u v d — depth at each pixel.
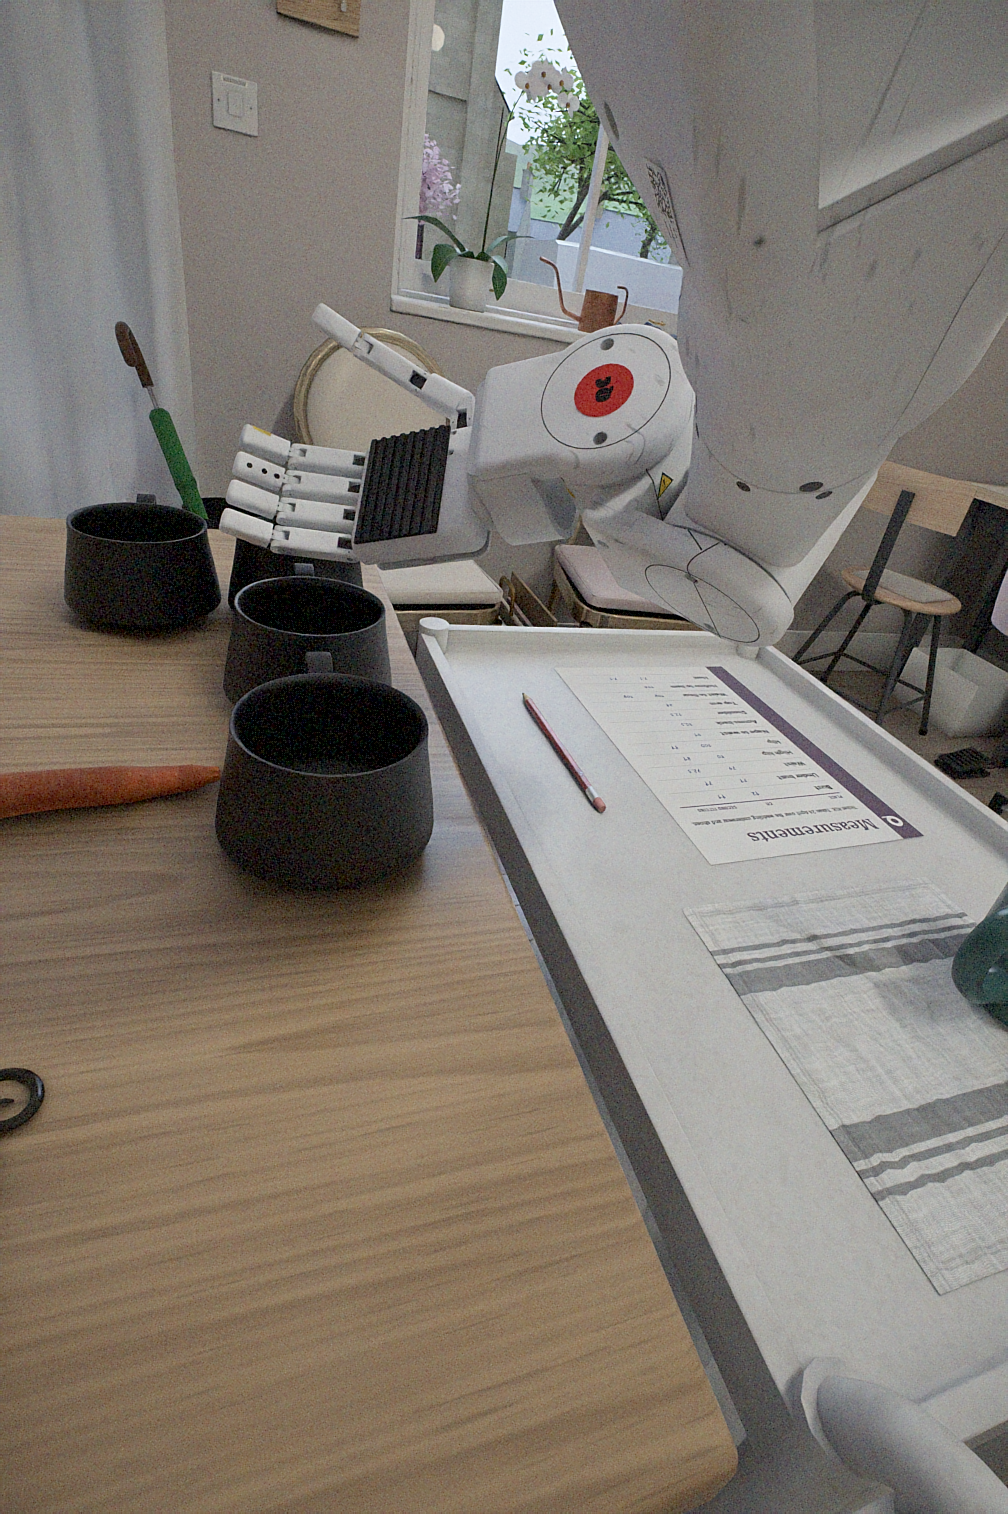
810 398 0.195
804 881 0.509
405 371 0.461
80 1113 0.249
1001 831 0.578
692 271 0.151
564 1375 0.210
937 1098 0.372
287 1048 0.283
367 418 1.712
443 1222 0.239
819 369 0.176
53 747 0.416
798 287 0.138
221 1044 0.280
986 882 0.546
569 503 0.442
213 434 1.764
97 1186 0.231
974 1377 0.252
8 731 0.422
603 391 0.347
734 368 0.204
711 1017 0.393
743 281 0.137
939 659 2.694
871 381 0.186
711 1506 0.279
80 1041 0.271
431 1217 0.240
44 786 0.359
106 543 0.509
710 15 0.107
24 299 1.475
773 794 0.601
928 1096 0.372
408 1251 0.231
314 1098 0.268
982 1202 0.328
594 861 0.489
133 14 1.332
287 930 0.332
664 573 0.348
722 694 0.753
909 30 0.130
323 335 1.726
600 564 1.901
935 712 2.540
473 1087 0.282
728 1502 0.267
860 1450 0.212
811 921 0.473
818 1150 0.338
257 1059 0.277
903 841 0.575
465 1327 0.216
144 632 0.553
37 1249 0.215
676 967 0.420
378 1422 0.195
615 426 0.338
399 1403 0.199
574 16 0.145
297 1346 0.206
